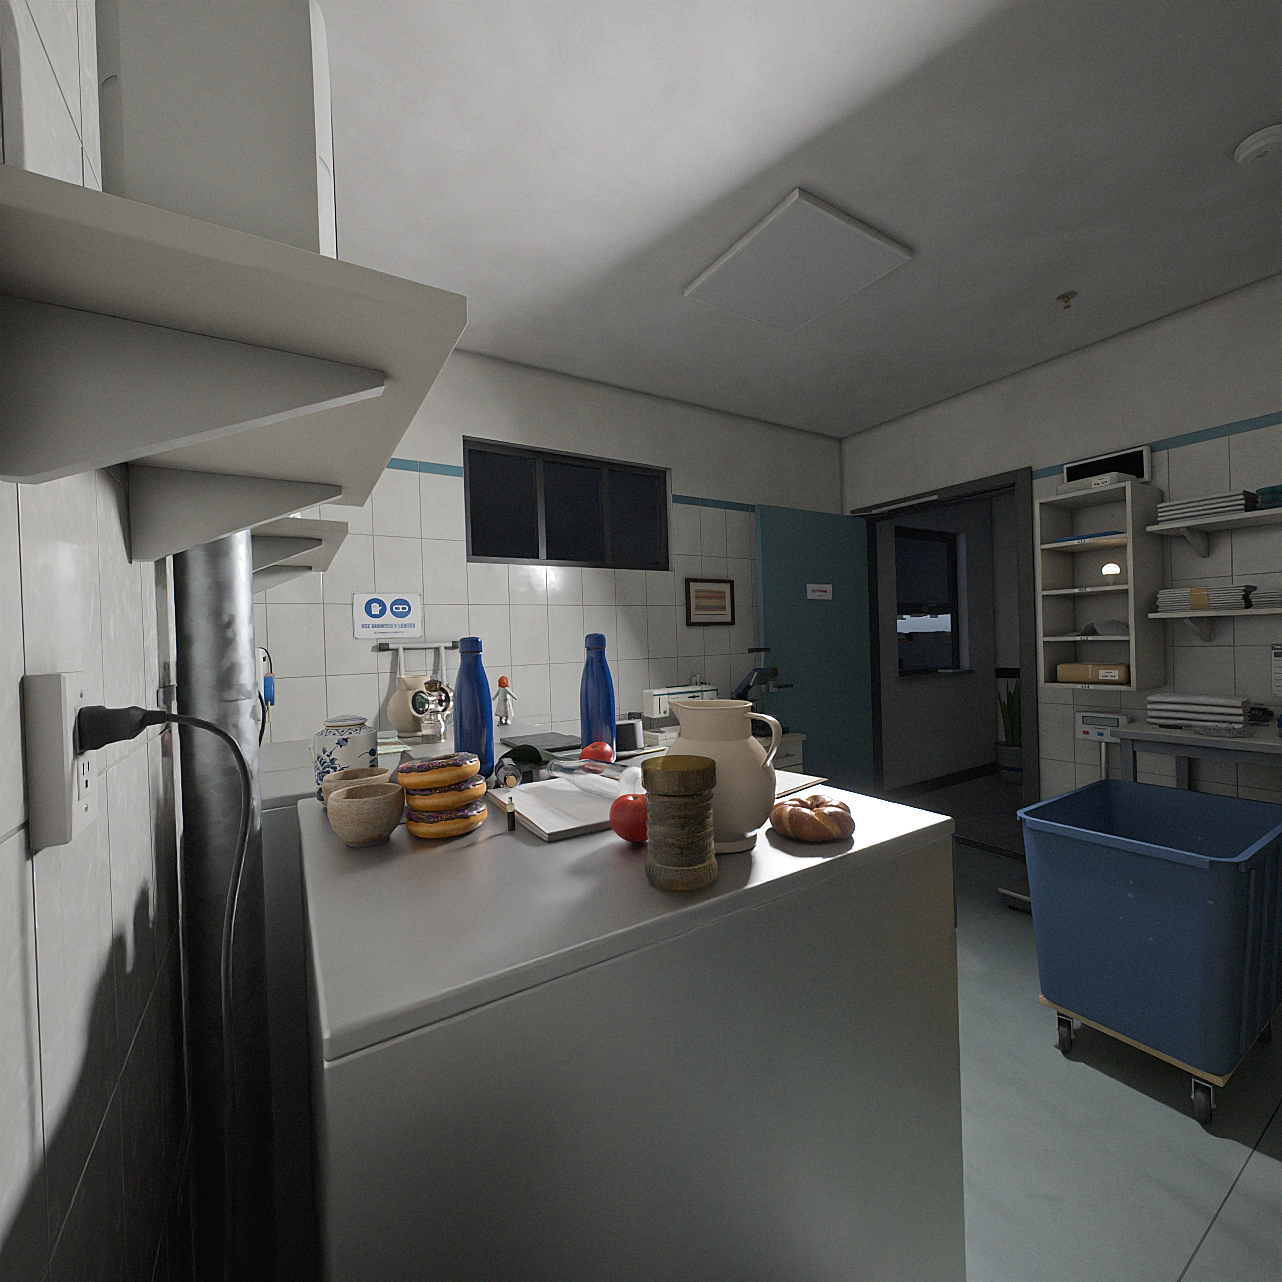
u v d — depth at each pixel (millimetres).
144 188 336
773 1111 584
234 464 680
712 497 3522
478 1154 426
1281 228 2059
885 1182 678
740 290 2274
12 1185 345
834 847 671
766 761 657
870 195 1841
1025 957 2290
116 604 611
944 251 2125
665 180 1755
